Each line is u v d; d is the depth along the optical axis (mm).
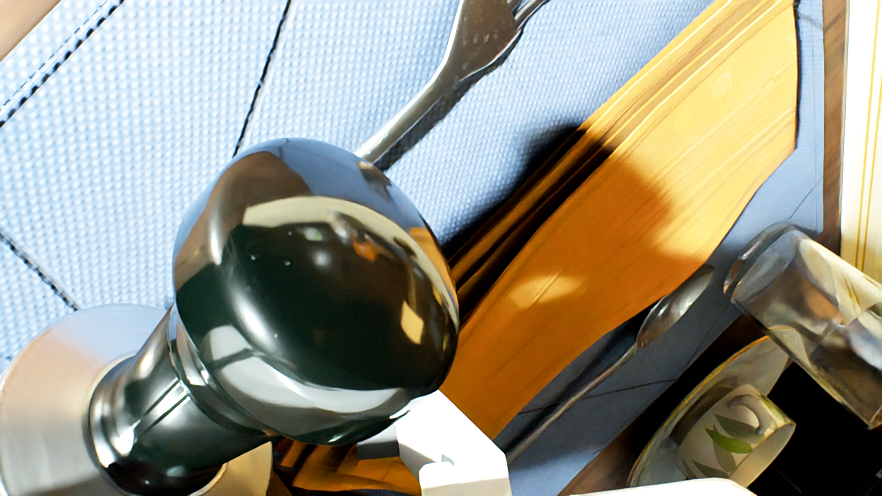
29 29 155
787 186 432
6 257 179
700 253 367
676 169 319
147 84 174
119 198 188
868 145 473
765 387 627
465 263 273
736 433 533
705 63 278
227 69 184
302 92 201
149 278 208
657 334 430
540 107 262
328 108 209
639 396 499
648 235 341
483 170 265
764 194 421
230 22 177
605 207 297
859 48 383
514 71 244
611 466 564
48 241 183
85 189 181
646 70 280
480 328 285
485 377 329
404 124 215
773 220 452
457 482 114
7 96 158
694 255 366
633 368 464
